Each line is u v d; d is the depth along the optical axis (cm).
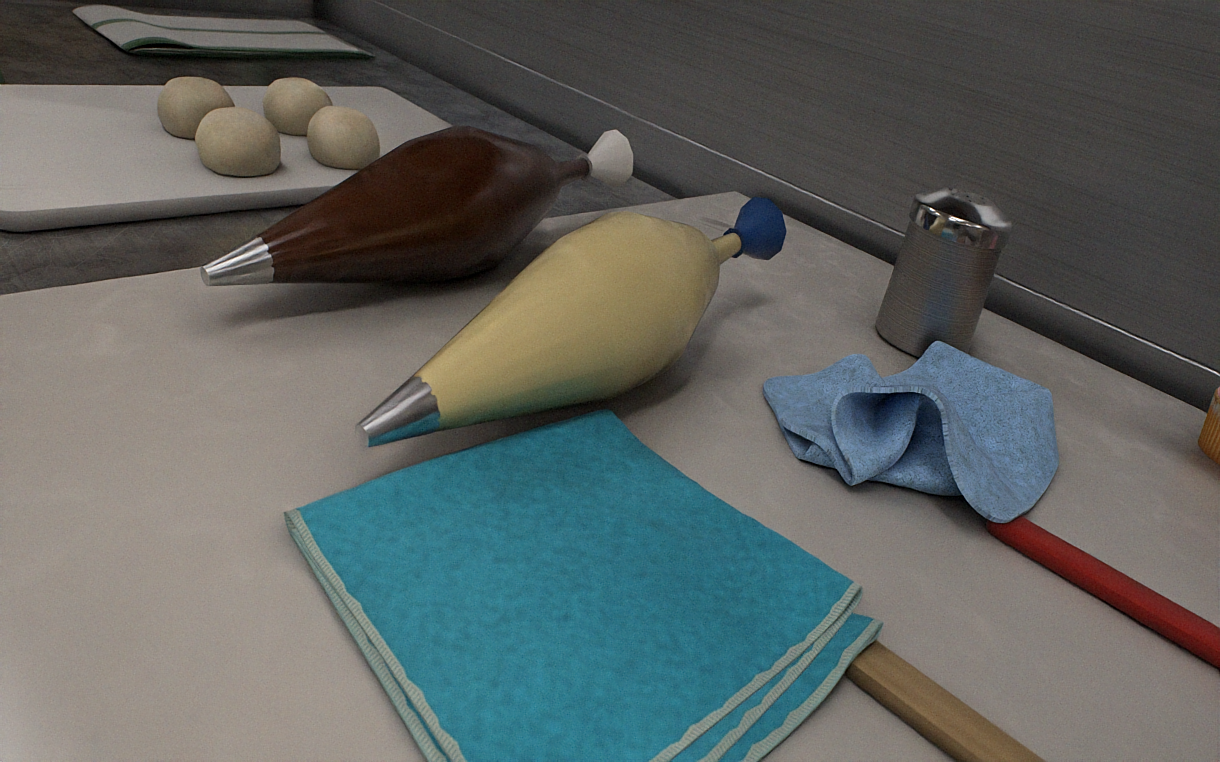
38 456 31.0
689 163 88.6
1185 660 33.7
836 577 31.6
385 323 45.0
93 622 25.3
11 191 54.0
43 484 29.8
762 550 33.3
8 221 51.9
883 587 34.0
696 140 87.2
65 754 21.7
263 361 39.5
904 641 31.5
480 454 34.9
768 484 38.8
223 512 30.3
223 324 41.6
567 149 95.7
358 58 115.0
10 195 53.5
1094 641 33.6
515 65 106.4
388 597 27.8
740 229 52.7
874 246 74.7
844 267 68.3
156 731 22.7
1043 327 65.5
